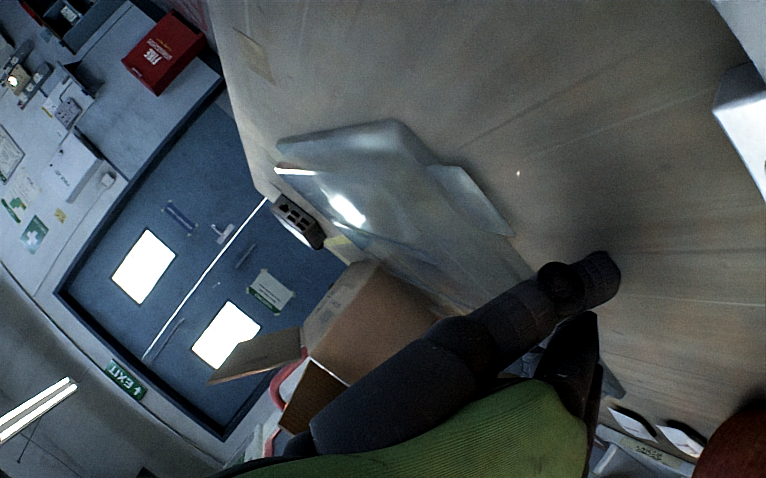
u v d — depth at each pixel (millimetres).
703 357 159
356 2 128
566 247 175
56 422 2839
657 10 65
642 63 78
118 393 2974
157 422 3035
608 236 144
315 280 3576
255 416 3261
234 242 3444
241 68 262
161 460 3050
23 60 2869
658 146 93
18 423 1772
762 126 53
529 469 87
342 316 484
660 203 109
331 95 207
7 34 2828
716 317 129
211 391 3333
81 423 2902
